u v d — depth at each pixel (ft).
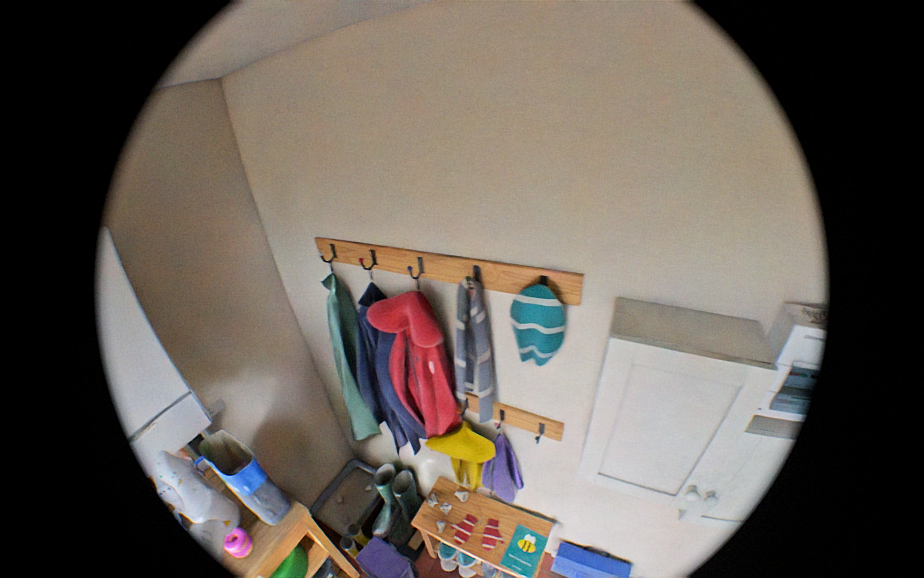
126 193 2.808
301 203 3.808
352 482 6.671
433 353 3.580
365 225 3.486
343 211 3.540
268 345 4.822
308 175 3.528
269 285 4.691
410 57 2.395
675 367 2.012
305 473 5.848
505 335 3.316
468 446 4.006
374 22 2.370
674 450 2.352
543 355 2.722
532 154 2.354
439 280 3.293
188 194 3.458
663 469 2.494
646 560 4.178
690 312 2.292
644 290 2.443
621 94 1.910
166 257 3.355
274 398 5.041
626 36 1.736
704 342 1.991
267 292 4.679
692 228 2.081
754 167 1.734
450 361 3.922
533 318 2.654
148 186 3.025
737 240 1.972
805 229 1.709
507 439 4.156
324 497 6.260
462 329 3.142
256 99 3.348
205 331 3.911
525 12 1.912
